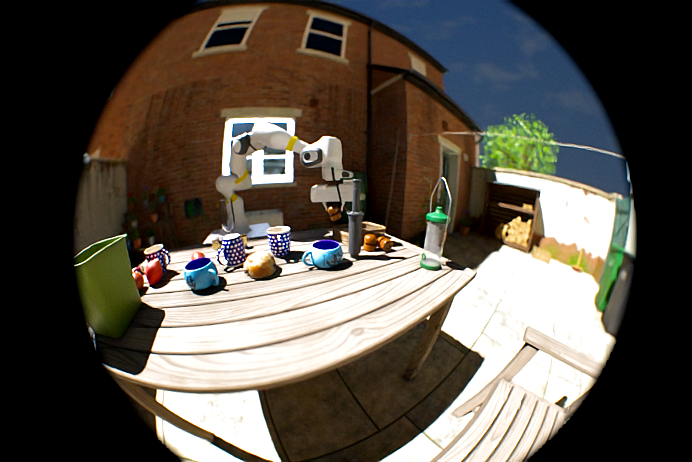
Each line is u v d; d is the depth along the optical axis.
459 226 3.990
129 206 0.873
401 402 0.541
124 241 0.123
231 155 0.680
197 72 0.948
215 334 0.201
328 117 2.540
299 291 0.375
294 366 0.186
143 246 1.007
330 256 0.473
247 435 0.252
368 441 0.340
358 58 2.307
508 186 2.682
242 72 1.451
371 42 2.230
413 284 0.419
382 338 0.251
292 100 2.120
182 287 0.289
